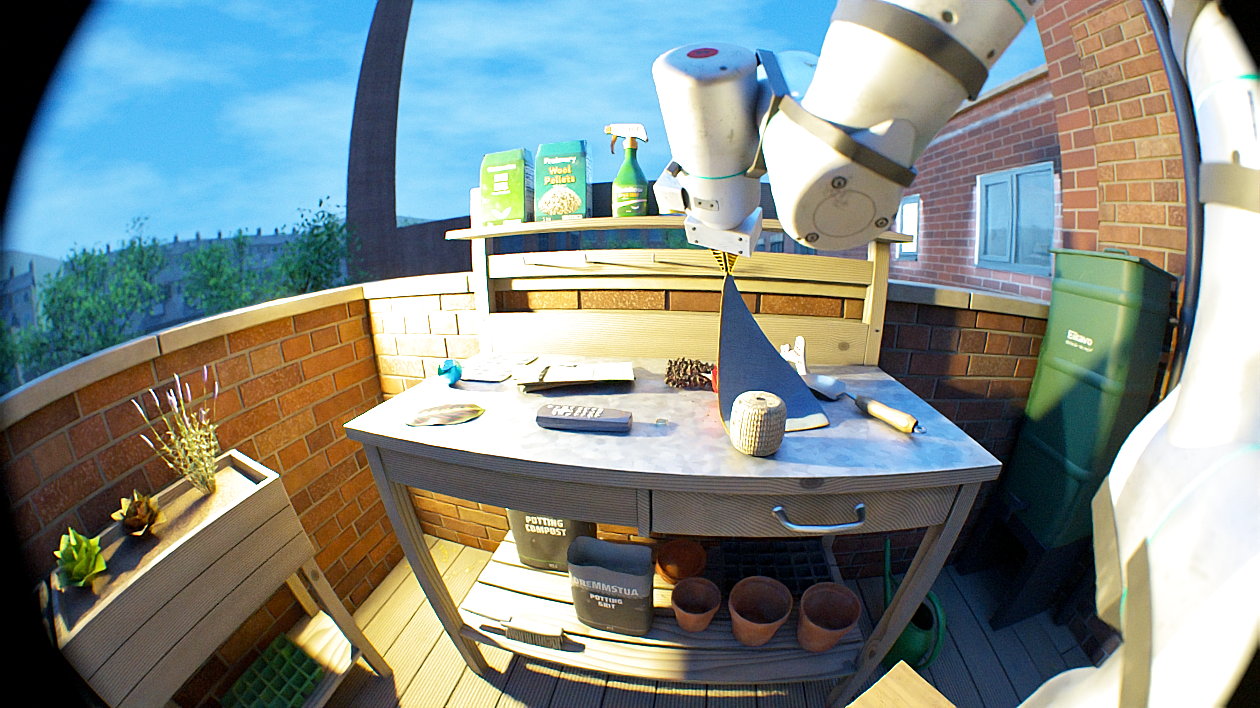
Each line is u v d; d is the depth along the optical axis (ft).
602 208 2.788
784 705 2.317
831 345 2.846
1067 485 1.971
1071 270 2.041
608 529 3.873
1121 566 0.203
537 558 3.149
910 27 0.379
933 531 1.599
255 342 2.053
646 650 2.385
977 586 3.065
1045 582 2.123
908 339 2.914
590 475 1.500
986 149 6.360
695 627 2.504
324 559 2.602
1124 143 1.375
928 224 9.924
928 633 2.237
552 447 1.627
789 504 1.558
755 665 2.192
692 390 2.345
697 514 1.626
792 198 0.762
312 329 2.752
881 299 2.685
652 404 2.127
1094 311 1.785
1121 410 1.537
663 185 1.313
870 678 2.389
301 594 2.056
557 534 3.035
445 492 1.818
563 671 2.743
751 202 1.295
